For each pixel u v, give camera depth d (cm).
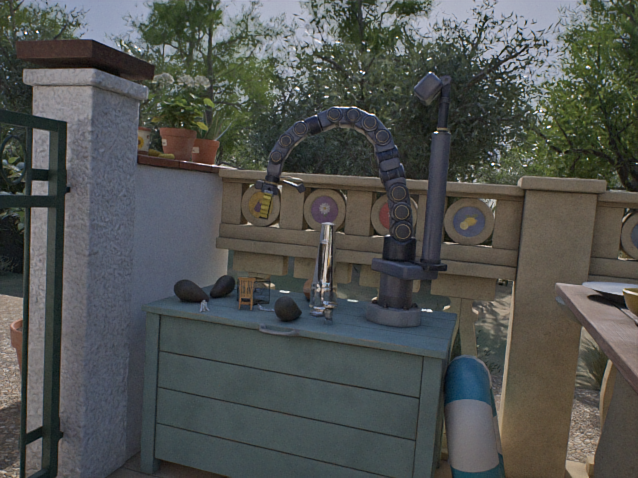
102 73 142.1
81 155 144.2
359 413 143.8
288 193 203.5
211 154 216.1
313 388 147.5
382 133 157.1
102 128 146.6
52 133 138.0
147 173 169.8
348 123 159.9
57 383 145.3
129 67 151.4
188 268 199.0
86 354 149.1
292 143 161.1
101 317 153.6
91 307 149.2
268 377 151.7
